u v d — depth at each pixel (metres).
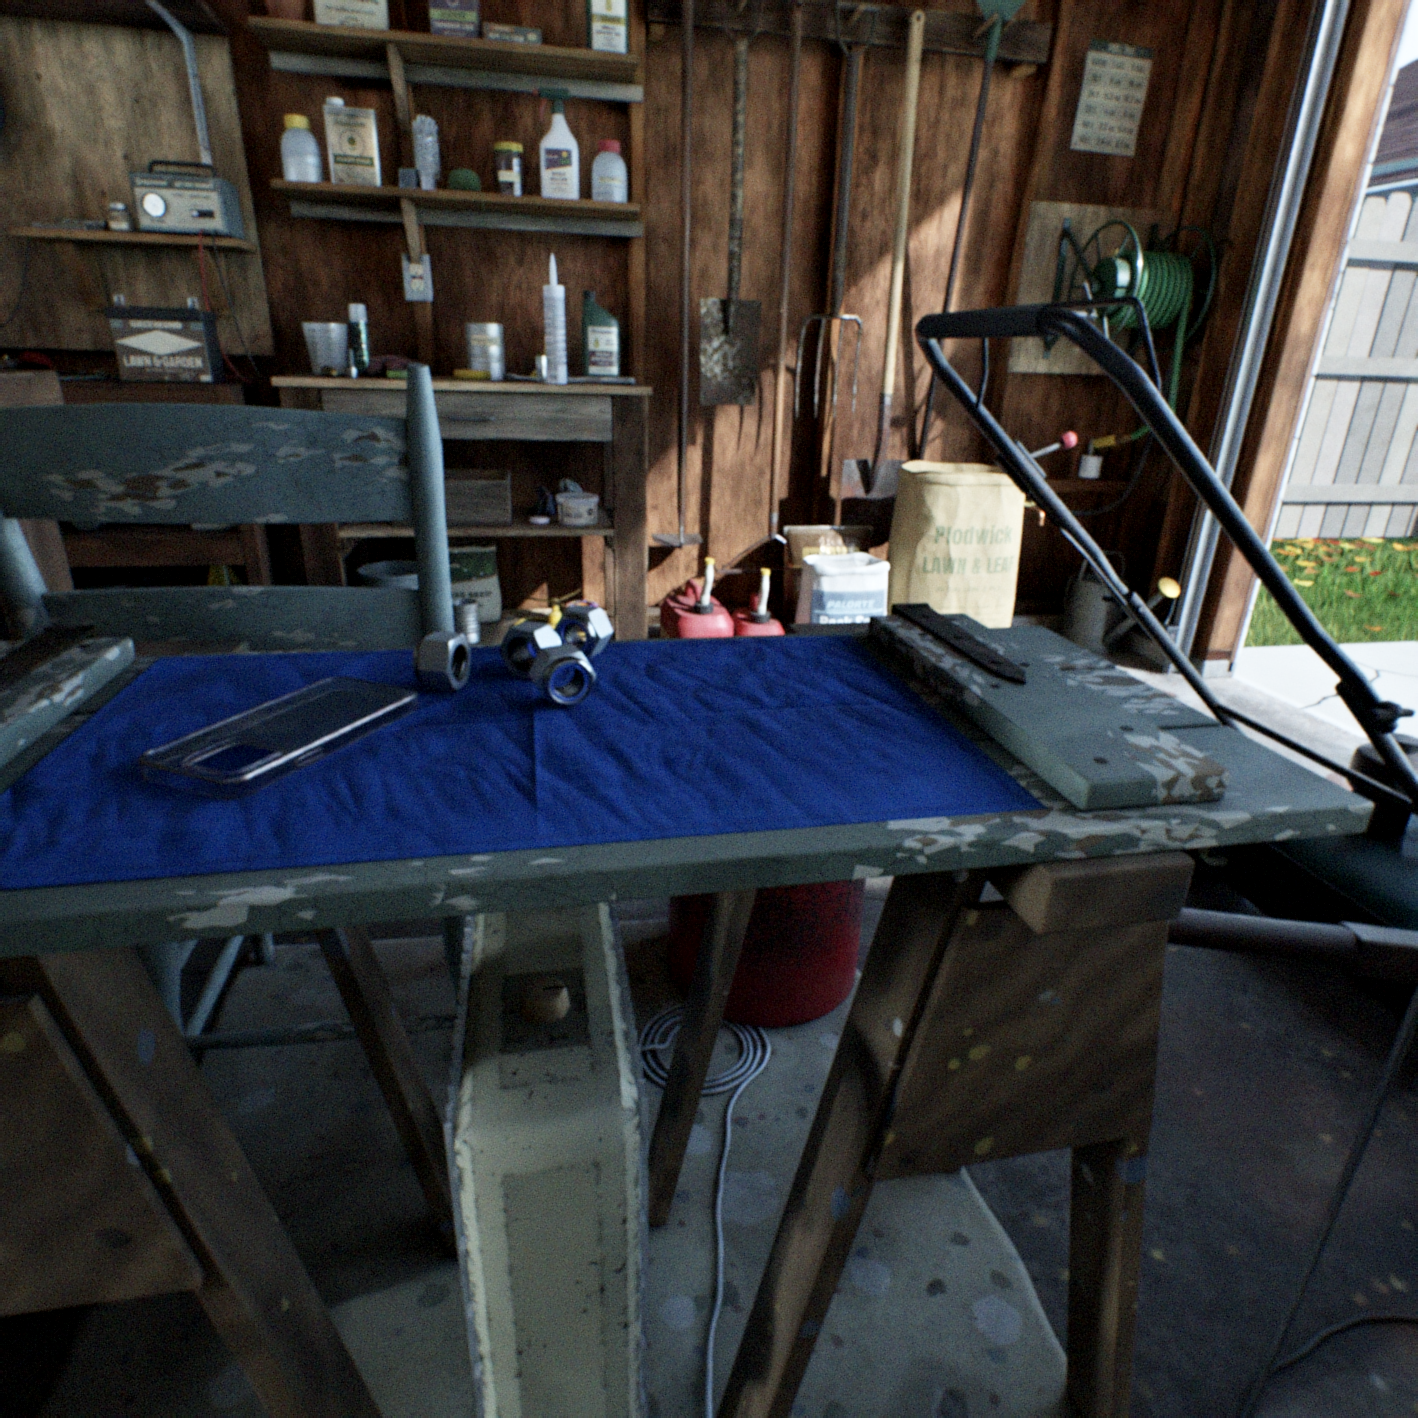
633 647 0.709
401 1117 0.862
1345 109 2.216
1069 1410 0.824
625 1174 0.481
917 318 2.833
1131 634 3.047
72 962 0.426
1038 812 0.469
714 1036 0.898
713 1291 0.919
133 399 2.004
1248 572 2.677
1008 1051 0.537
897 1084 0.537
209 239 2.179
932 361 1.159
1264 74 2.447
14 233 2.100
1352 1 2.183
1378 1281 0.953
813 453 2.931
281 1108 1.120
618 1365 0.538
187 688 0.596
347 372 2.180
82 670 0.573
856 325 2.804
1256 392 2.526
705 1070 0.912
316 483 0.735
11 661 0.576
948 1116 0.547
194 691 0.591
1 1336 0.857
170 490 0.714
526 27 2.350
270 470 0.720
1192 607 2.762
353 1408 0.612
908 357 2.874
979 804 0.476
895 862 0.438
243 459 0.711
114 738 0.519
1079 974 0.526
